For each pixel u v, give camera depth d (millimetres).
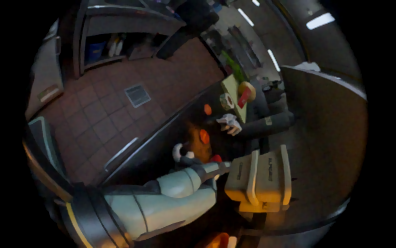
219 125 335
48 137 190
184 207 61
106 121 755
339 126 150
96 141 638
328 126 254
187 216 60
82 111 575
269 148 648
